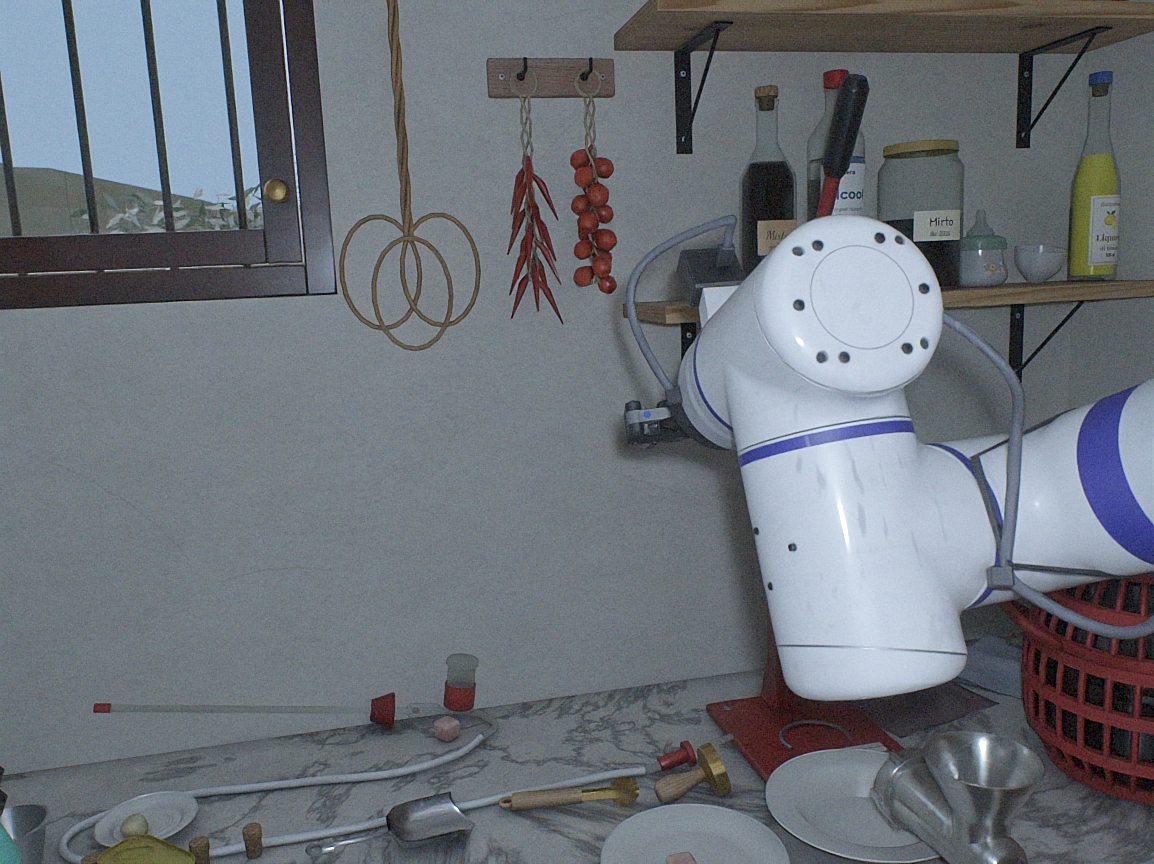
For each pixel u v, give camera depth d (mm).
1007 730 1260
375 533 1325
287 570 1305
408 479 1323
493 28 1257
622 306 1354
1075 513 499
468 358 1316
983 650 1482
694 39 1236
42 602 1241
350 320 1273
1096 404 510
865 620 478
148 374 1228
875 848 958
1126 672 1036
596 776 1172
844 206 1263
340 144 1237
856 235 482
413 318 1291
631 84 1309
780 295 471
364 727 1349
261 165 1323
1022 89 1437
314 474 1294
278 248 1345
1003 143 1447
